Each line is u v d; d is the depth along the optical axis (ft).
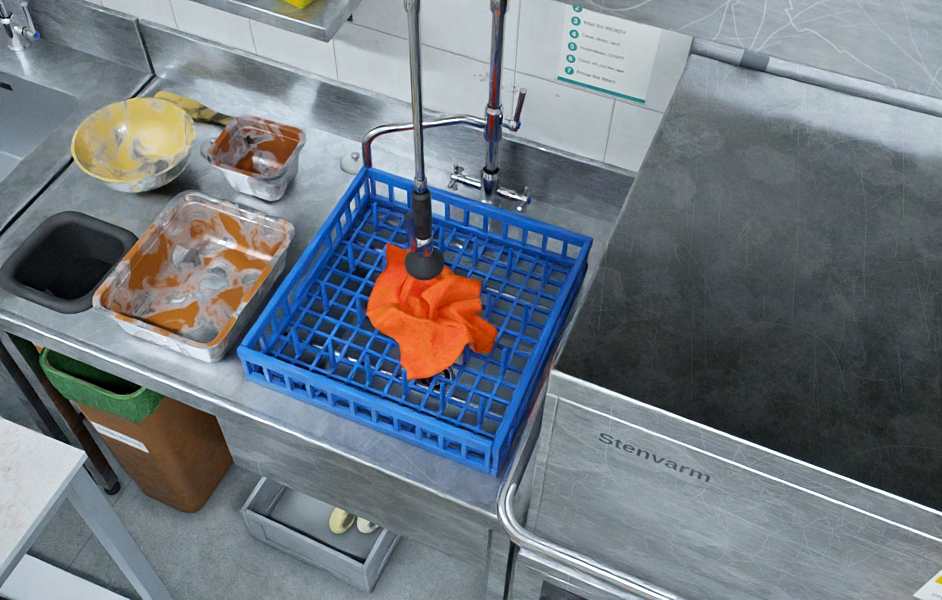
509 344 6.742
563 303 5.527
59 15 7.153
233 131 6.443
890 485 3.307
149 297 5.918
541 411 4.543
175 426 7.114
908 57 1.366
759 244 3.973
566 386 3.607
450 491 5.138
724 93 4.552
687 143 4.342
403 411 5.068
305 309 5.831
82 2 6.956
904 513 3.321
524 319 5.660
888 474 3.332
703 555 4.174
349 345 5.673
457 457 5.191
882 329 3.712
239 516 8.191
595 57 5.455
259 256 6.139
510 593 7.799
